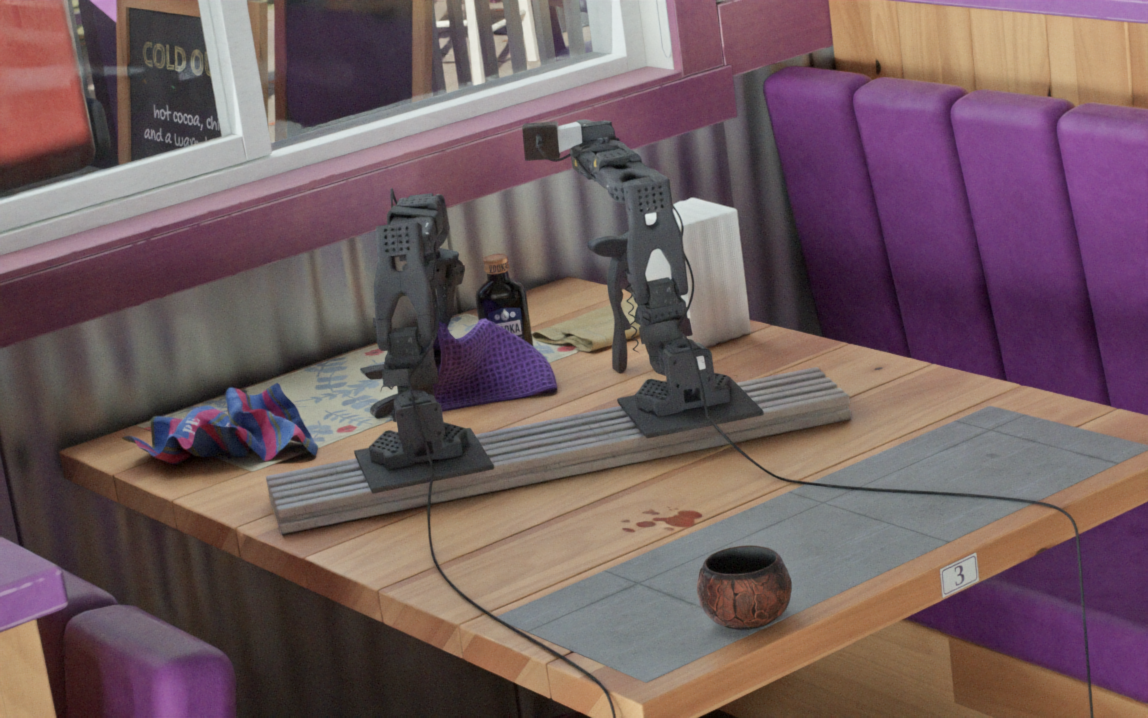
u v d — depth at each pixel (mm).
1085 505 2648
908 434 2884
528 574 2645
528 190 3615
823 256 3860
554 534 2739
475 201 3573
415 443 2961
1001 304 3590
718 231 3243
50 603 1935
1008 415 2896
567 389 3185
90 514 3285
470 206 3566
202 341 3346
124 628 2117
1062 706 3152
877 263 3772
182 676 2037
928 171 3590
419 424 2841
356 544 2786
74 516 3260
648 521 2737
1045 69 3570
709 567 2477
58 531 3257
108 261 3226
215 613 3414
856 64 3873
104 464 3145
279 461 3070
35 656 1944
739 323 3284
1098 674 3056
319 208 3400
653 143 3747
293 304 3416
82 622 2146
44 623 2189
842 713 3507
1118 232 3348
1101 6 3424
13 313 3159
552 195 3651
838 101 3683
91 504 3284
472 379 3201
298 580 2793
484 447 2935
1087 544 3249
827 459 2842
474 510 2836
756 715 3668
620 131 3682
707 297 3250
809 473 2809
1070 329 3501
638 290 2980
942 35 3711
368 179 3439
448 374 3163
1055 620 3094
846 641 2468
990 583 3186
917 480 2747
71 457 3192
